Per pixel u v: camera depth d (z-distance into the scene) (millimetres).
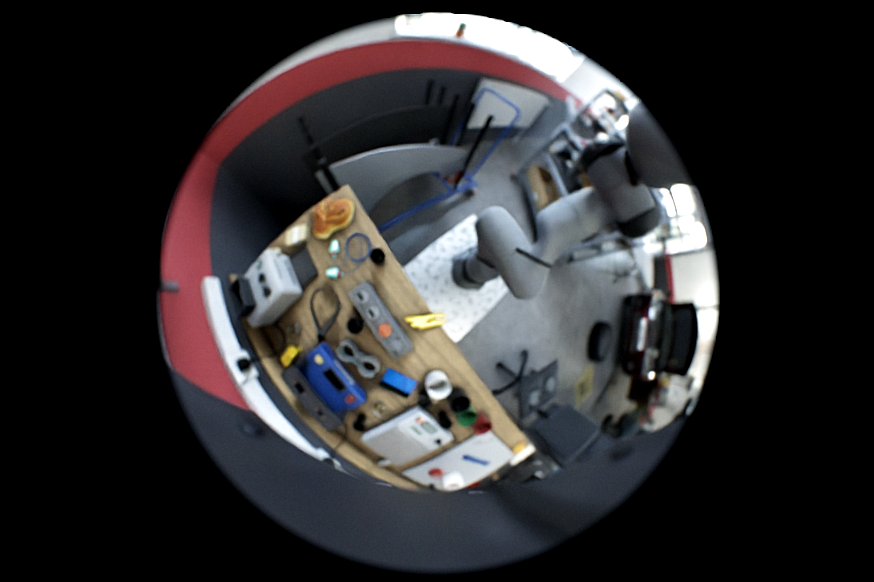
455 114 681
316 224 404
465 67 423
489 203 1560
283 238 412
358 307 411
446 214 1466
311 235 437
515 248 341
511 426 544
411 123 633
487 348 1487
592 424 626
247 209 463
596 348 1625
